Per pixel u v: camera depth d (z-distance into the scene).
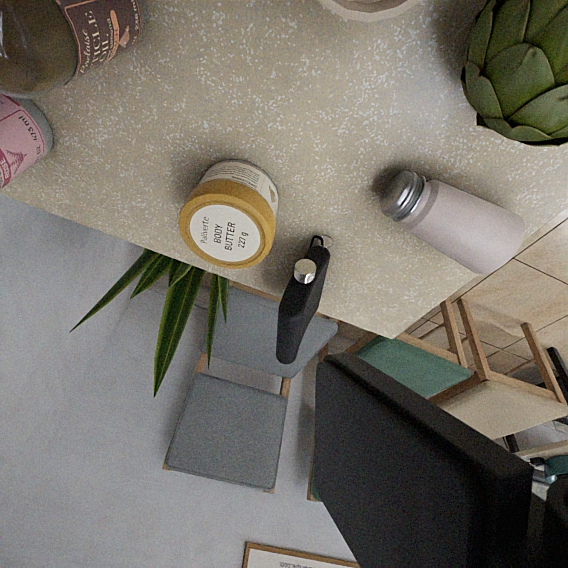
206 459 1.182
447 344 1.944
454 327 1.442
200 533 1.174
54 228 0.648
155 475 1.224
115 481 1.167
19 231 0.543
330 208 0.306
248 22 0.211
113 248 1.047
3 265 0.535
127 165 0.299
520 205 0.281
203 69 0.234
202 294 1.781
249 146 0.272
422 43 0.208
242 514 1.259
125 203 0.331
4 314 0.589
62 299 0.810
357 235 0.325
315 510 1.370
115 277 1.189
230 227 0.261
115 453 1.216
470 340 1.503
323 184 0.289
